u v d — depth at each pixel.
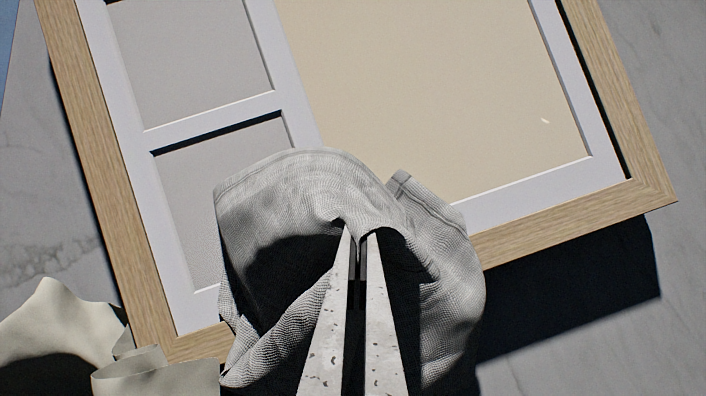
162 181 0.301
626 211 0.307
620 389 0.325
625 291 0.332
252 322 0.281
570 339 0.327
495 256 0.300
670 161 0.343
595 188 0.311
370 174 0.281
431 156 0.310
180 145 0.303
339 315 0.165
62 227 0.319
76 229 0.320
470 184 0.310
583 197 0.307
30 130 0.325
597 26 0.319
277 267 0.253
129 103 0.303
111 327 0.307
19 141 0.324
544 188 0.310
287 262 0.247
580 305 0.330
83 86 0.300
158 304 0.288
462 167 0.310
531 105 0.317
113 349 0.283
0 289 0.314
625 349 0.328
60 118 0.327
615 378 0.325
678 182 0.342
